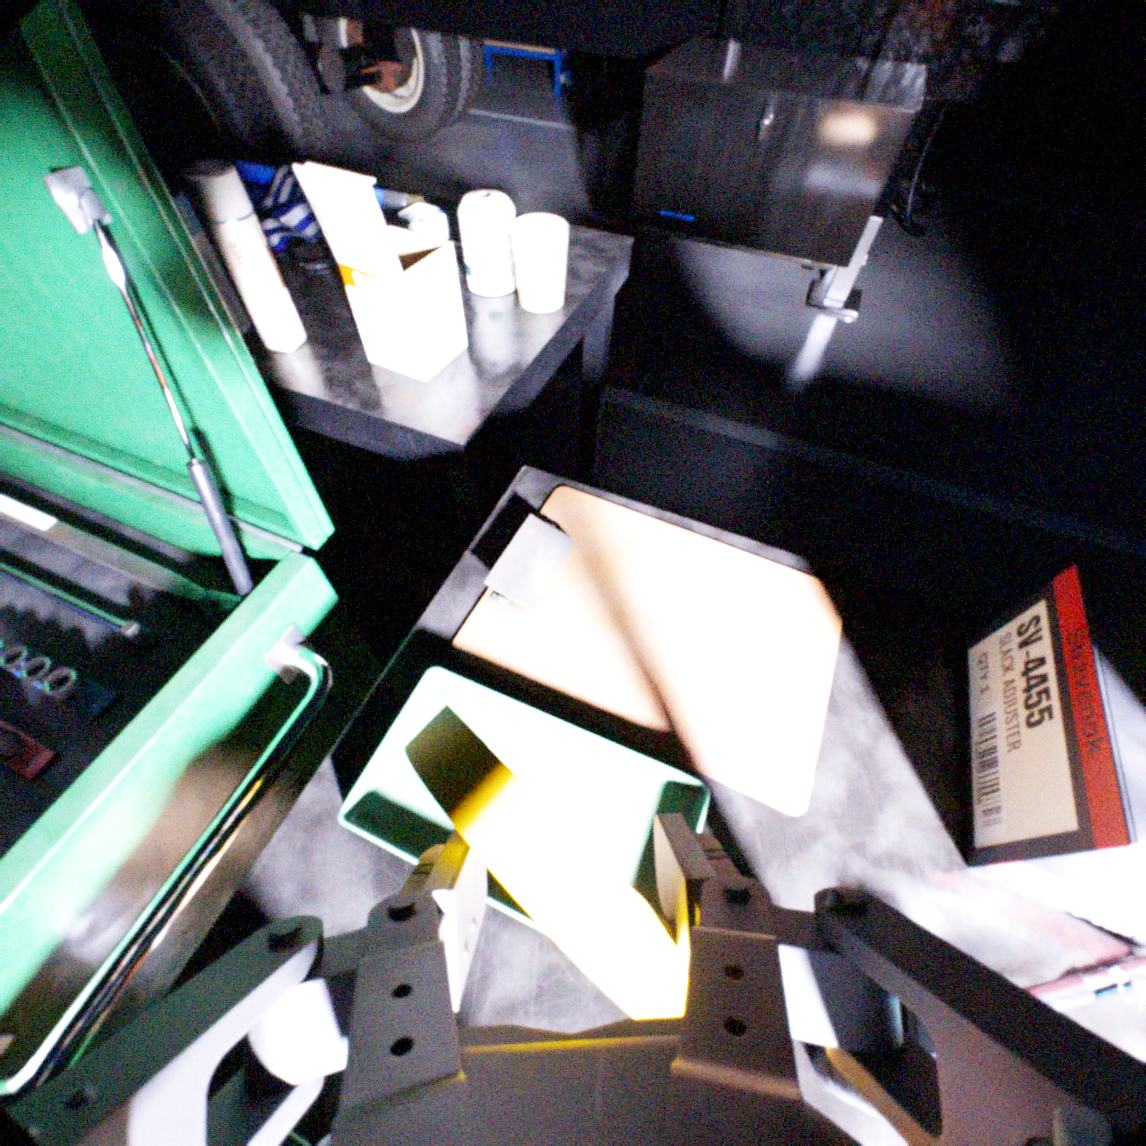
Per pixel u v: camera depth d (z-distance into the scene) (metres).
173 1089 0.063
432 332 0.755
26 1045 0.402
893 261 3.065
